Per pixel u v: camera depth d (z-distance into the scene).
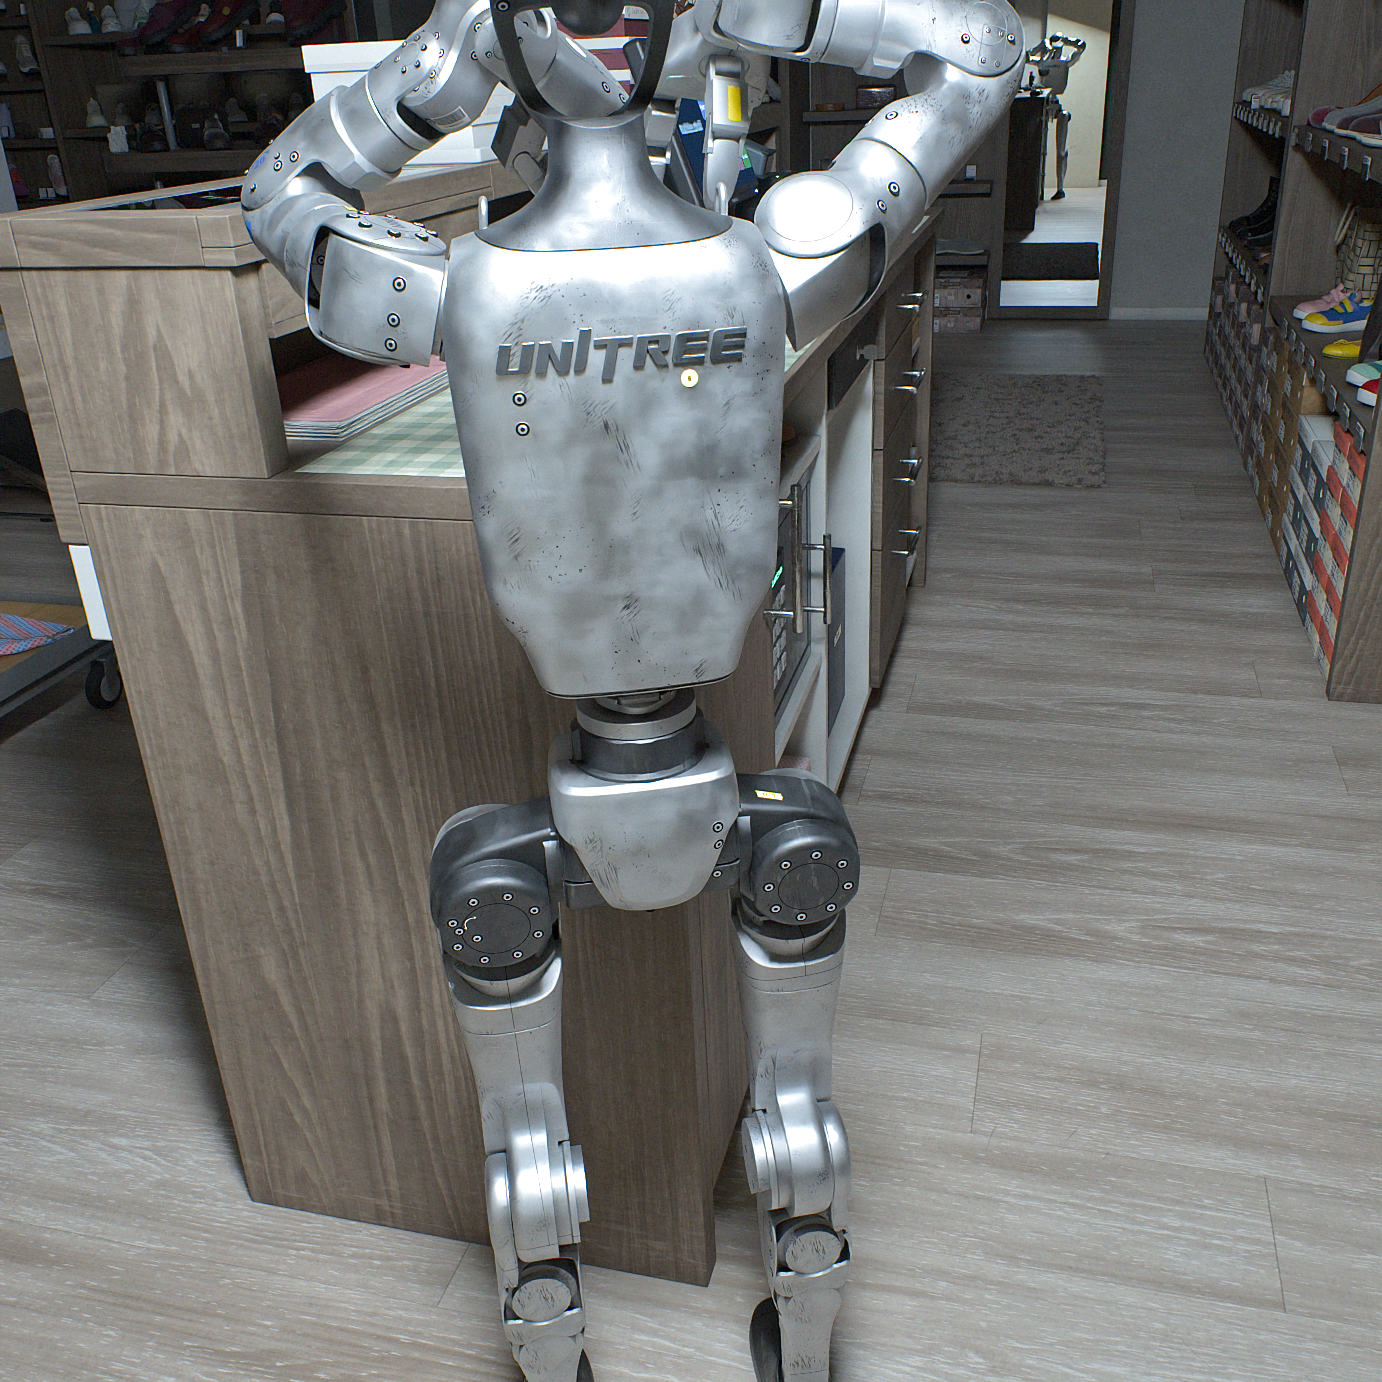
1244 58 5.149
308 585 1.202
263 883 1.372
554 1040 1.068
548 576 0.832
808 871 0.989
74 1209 1.598
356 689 1.237
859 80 6.319
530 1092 1.091
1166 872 2.152
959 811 2.351
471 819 0.989
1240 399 4.402
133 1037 1.884
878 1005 1.880
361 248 0.775
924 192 0.845
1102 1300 1.424
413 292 0.777
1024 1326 1.399
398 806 1.283
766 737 1.552
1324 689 2.730
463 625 1.178
